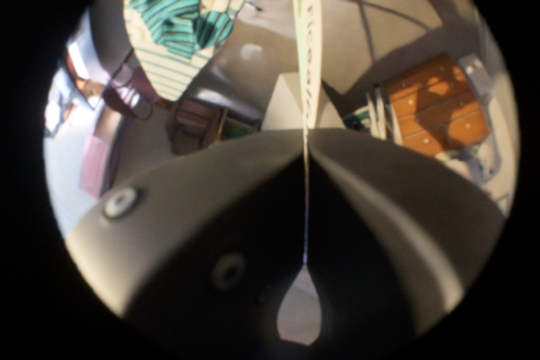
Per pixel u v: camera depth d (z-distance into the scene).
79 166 0.636
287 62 1.220
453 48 0.443
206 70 1.330
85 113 0.811
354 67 1.143
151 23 0.162
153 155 1.736
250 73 1.381
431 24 0.423
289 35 0.951
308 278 1.605
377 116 1.471
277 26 0.881
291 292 1.447
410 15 0.477
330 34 0.887
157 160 1.764
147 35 0.189
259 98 1.769
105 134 1.242
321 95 0.257
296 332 0.579
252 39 1.002
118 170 1.273
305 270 1.745
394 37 0.725
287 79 1.165
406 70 0.969
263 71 1.348
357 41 0.885
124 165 1.367
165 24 0.172
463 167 0.589
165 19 0.170
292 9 0.735
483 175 0.330
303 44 0.060
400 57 0.872
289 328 0.651
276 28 0.899
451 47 0.453
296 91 1.143
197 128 1.723
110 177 1.005
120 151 1.228
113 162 1.072
